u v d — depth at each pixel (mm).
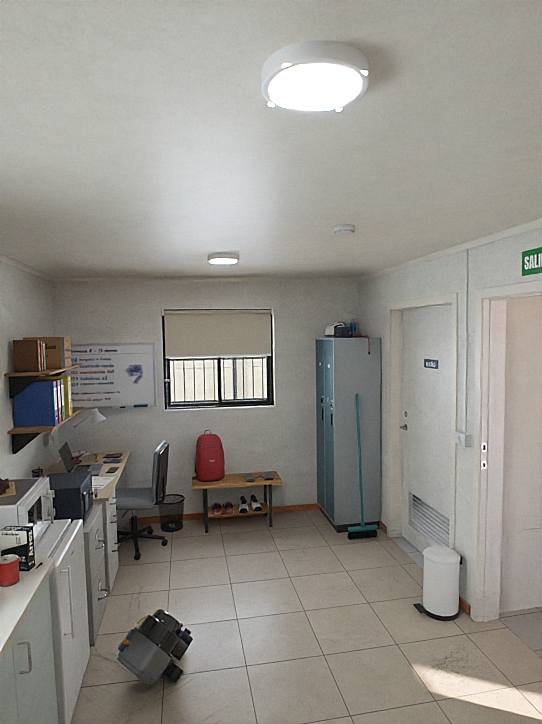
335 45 881
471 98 1105
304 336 4822
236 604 3227
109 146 1359
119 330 4495
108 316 4469
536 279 2397
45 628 1940
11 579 1789
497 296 2706
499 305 2859
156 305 4542
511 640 2782
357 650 2733
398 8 789
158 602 3262
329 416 4421
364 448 4351
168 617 2516
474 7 786
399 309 4088
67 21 807
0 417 3066
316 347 4796
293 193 1859
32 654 1768
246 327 4725
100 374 4477
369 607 3164
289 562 3816
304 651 2732
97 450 4526
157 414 4606
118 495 4104
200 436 4540
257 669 2588
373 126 1256
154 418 4604
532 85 1044
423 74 999
